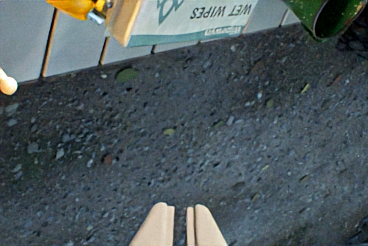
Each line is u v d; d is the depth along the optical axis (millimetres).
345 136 3569
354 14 856
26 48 674
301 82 2824
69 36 698
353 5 856
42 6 648
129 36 683
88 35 714
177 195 2870
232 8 750
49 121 2018
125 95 2156
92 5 605
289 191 3628
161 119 2380
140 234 92
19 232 2342
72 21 686
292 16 929
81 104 2047
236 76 2478
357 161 3957
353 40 2738
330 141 3487
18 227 2314
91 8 605
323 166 3683
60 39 694
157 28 697
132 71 2082
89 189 2411
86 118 2116
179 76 2261
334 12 868
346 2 862
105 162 2346
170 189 2788
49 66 712
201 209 101
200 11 720
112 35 703
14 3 625
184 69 2244
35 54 687
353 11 857
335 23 862
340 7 866
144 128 2358
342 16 863
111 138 2280
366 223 4968
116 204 2609
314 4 798
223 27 766
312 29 813
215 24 752
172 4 685
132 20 672
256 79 2586
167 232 94
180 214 3018
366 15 2705
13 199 2188
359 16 2715
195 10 714
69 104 2016
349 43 2750
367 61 2979
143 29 685
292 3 827
